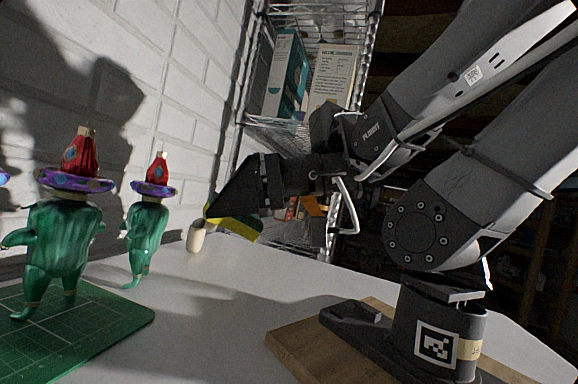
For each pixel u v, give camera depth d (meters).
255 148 0.947
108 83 0.368
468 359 0.170
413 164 6.292
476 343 0.172
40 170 0.168
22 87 0.283
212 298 0.266
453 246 0.173
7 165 0.281
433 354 0.174
